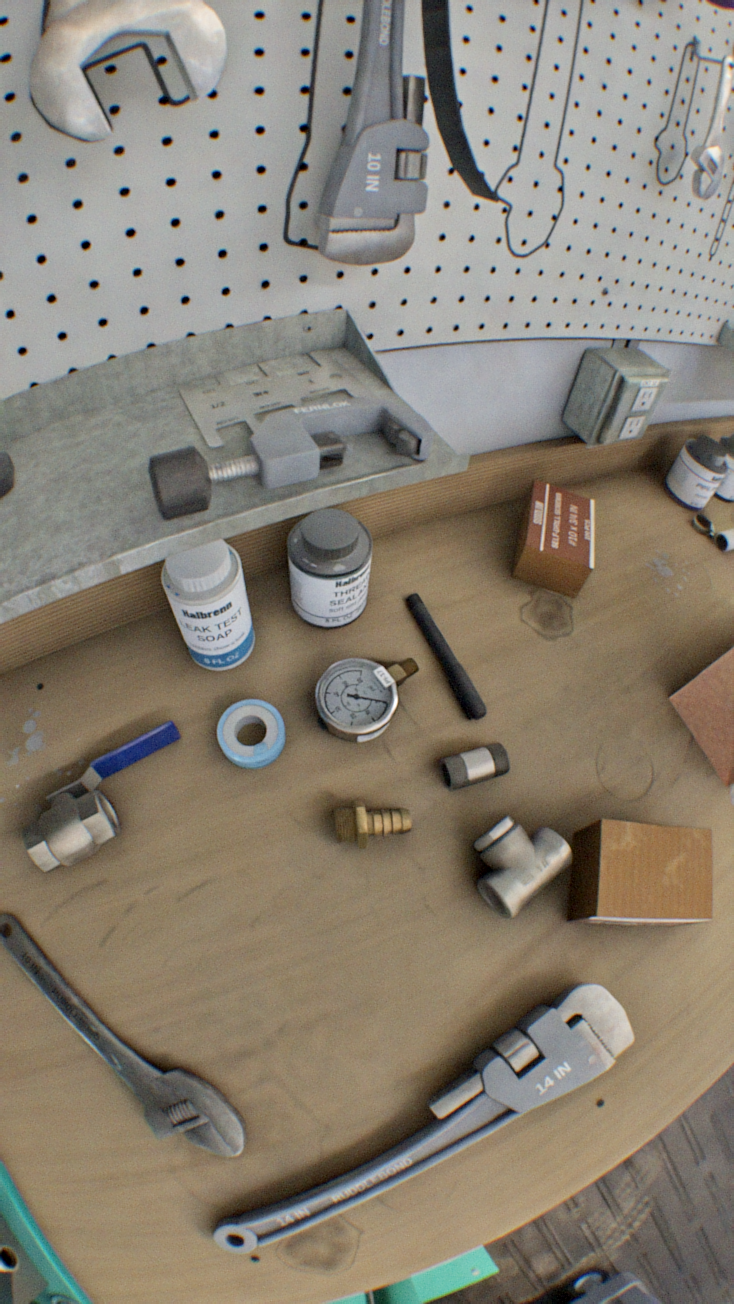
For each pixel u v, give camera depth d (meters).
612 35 0.126
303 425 0.239
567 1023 0.283
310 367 0.302
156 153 0.165
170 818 0.374
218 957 0.321
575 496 0.513
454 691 0.435
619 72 0.156
